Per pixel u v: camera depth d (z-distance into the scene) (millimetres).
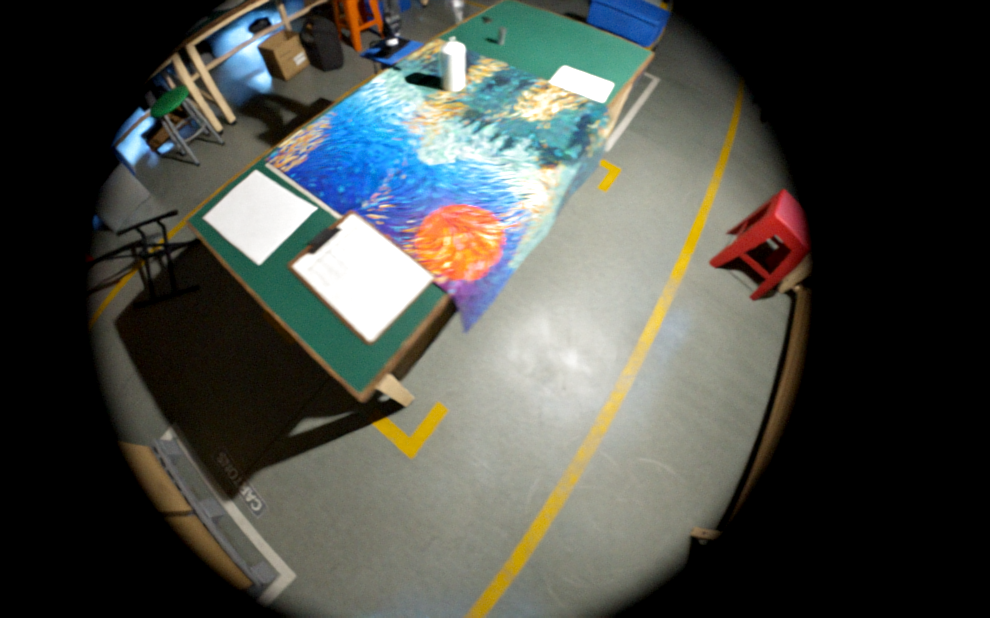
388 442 1301
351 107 1069
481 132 991
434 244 817
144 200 1946
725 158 1979
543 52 1213
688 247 1670
